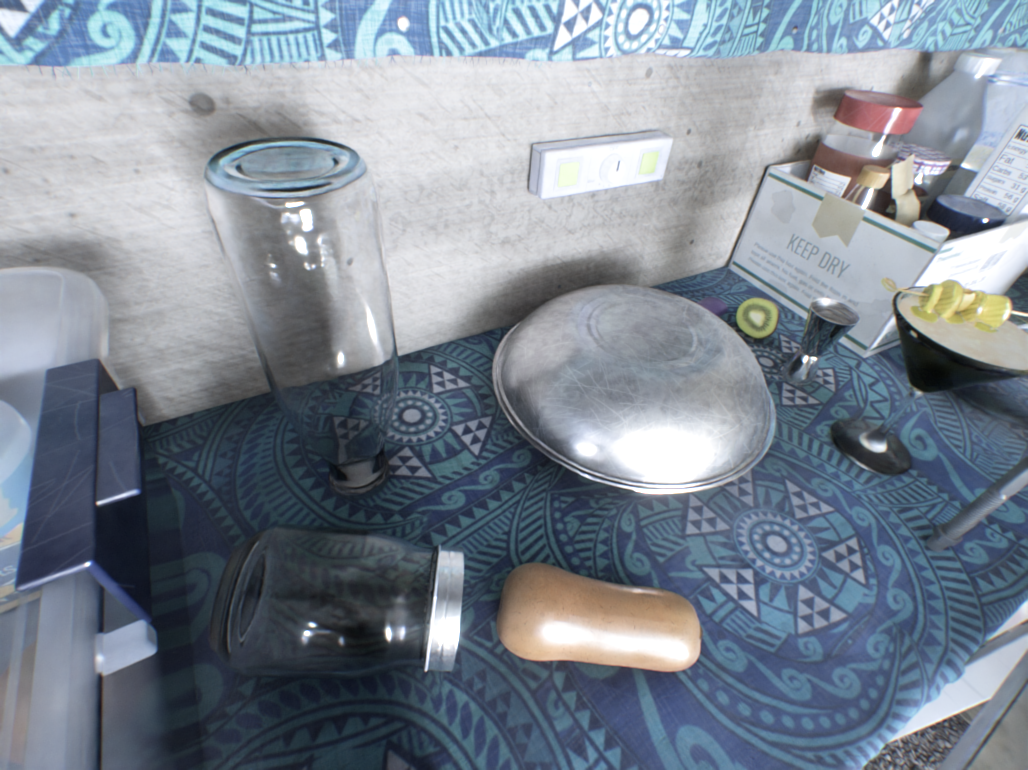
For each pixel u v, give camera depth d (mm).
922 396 569
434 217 471
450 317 557
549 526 409
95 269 362
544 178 471
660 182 587
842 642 359
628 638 309
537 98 448
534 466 455
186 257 387
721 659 344
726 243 729
